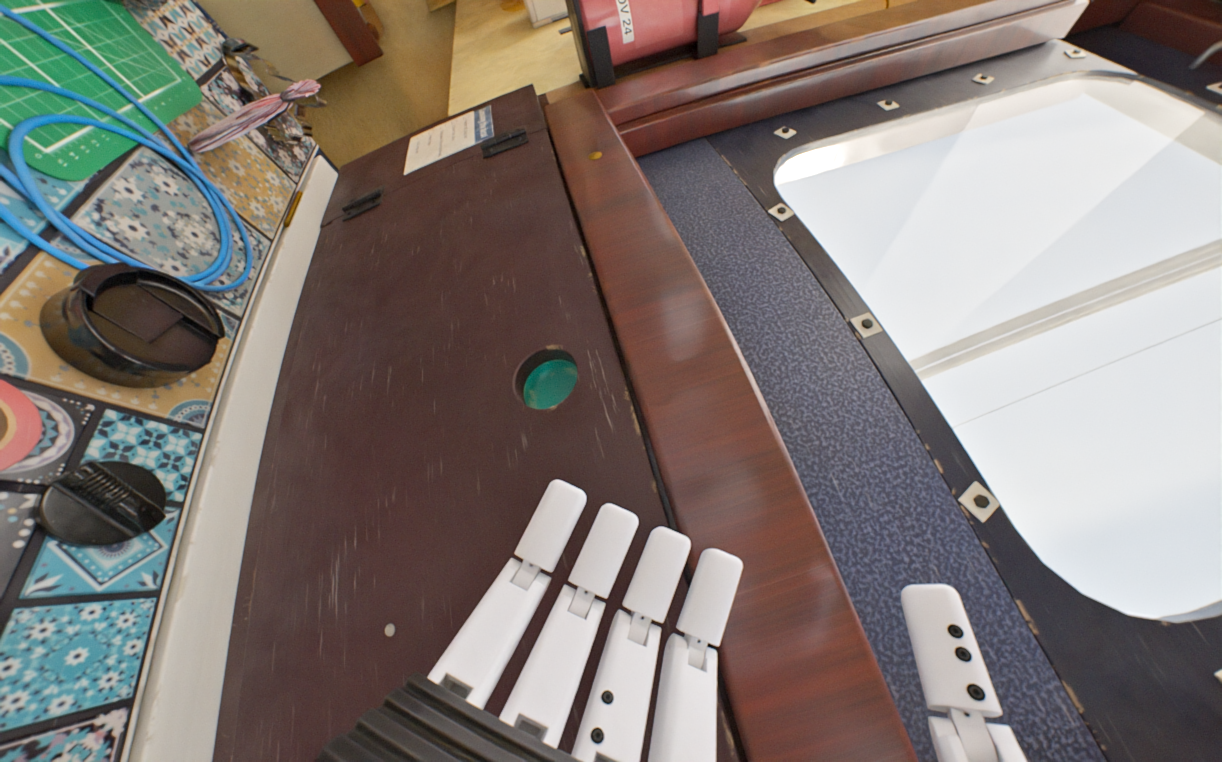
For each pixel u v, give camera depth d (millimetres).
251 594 179
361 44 633
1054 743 124
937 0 306
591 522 161
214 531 183
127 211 178
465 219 280
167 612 154
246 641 165
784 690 114
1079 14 303
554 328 210
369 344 240
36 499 120
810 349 228
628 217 230
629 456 170
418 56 865
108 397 153
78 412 141
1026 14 300
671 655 98
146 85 199
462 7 715
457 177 314
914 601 82
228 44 262
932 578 161
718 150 335
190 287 183
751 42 362
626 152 265
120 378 154
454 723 52
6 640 104
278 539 188
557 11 510
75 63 164
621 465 169
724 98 316
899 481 184
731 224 288
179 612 155
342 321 259
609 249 220
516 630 88
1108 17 311
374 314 253
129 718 126
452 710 55
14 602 109
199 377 199
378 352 235
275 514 196
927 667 72
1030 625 143
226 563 184
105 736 118
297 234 311
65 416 136
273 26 619
